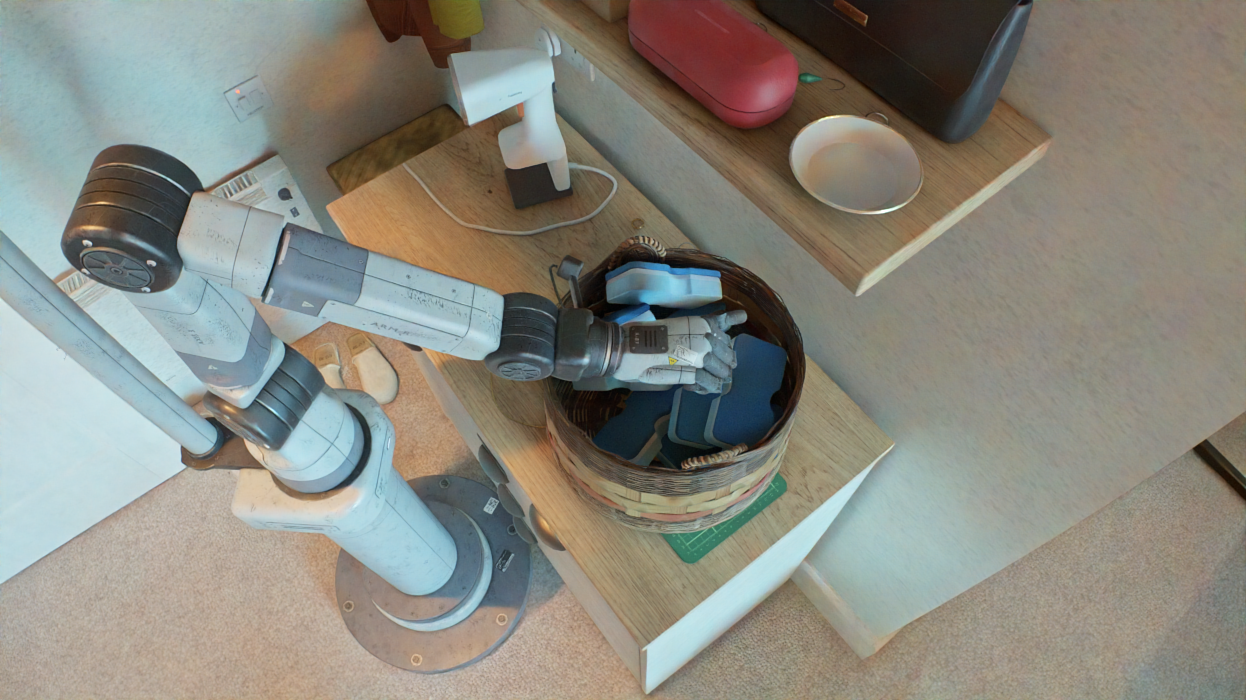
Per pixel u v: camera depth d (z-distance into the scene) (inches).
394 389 78.99
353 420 42.00
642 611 35.74
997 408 32.39
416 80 69.82
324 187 71.97
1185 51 17.37
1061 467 30.69
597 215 48.17
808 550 58.11
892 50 21.26
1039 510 33.53
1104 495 29.19
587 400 41.09
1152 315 22.84
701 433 36.13
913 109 22.25
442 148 51.76
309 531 43.26
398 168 50.96
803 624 66.64
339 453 40.15
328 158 69.80
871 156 21.90
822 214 21.01
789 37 25.04
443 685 64.88
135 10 48.59
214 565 70.74
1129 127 20.08
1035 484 32.82
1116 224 22.28
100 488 69.46
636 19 23.04
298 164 68.04
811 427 40.30
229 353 29.22
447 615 63.63
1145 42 18.21
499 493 59.09
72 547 71.70
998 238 27.05
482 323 28.43
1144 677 62.10
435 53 58.42
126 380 34.72
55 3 44.40
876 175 21.51
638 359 30.62
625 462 31.96
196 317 26.43
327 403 39.25
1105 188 21.93
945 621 66.09
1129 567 67.43
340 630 67.47
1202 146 18.39
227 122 60.16
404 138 68.53
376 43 64.10
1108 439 27.44
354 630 65.71
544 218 48.19
